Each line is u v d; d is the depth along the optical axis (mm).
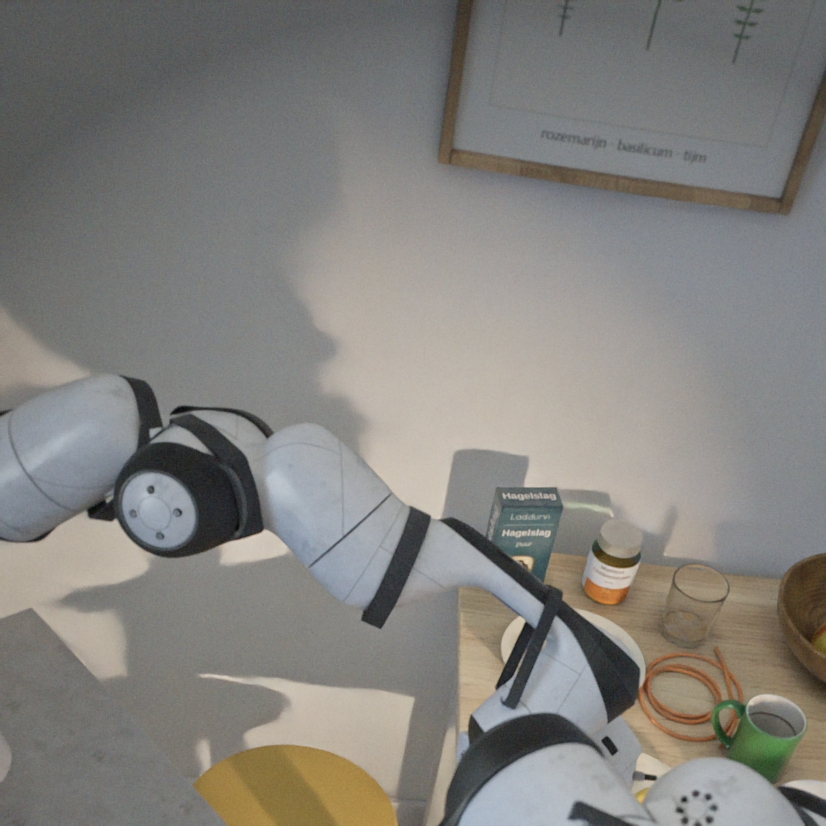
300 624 2223
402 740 2417
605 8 1579
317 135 1678
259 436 1367
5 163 1707
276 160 1699
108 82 1641
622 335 1861
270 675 2304
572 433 1968
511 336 1861
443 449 1986
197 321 1847
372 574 1293
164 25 1598
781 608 1919
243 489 1265
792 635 1896
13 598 2185
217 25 1597
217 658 2276
